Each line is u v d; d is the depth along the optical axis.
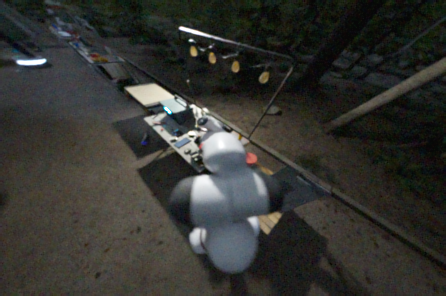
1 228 0.962
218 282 0.894
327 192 0.716
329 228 1.225
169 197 1.257
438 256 1.083
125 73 1.954
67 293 0.788
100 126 1.835
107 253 0.932
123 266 0.896
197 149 0.955
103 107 2.158
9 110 1.852
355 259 1.077
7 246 0.900
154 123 1.074
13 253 0.880
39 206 1.085
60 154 1.448
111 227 1.041
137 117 2.070
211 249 0.162
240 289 0.883
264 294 0.879
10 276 0.808
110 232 1.018
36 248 0.909
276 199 0.173
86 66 3.298
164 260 0.941
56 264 0.867
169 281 0.871
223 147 0.198
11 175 1.233
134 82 2.222
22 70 2.751
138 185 1.305
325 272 0.996
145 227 1.067
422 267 1.091
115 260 0.912
